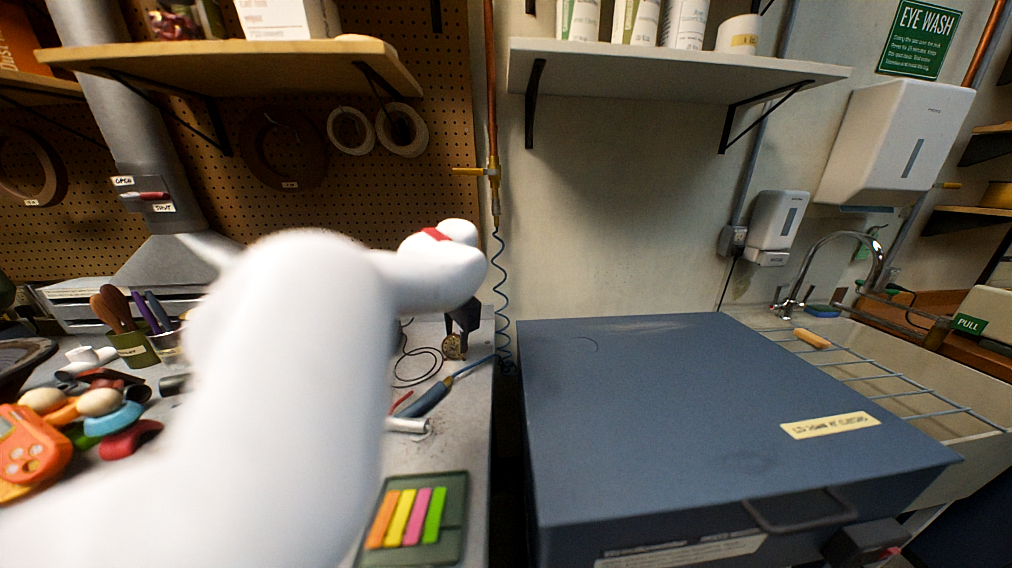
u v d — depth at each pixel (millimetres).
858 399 514
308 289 137
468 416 524
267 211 710
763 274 982
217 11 472
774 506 378
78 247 691
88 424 395
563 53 466
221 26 481
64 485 373
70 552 101
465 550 327
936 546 855
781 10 658
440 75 629
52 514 107
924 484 415
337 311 143
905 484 405
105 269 723
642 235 876
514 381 1076
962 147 854
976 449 526
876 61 725
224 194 682
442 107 656
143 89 531
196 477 82
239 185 678
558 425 465
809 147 810
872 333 928
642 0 484
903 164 727
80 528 106
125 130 519
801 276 928
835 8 664
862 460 395
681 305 1005
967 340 844
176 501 78
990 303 773
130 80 472
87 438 432
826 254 974
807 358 1011
